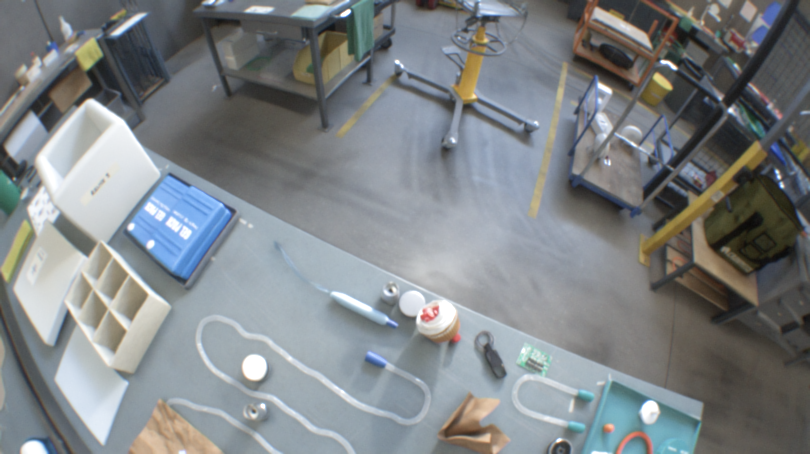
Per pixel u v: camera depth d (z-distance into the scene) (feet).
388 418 1.505
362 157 5.927
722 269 3.940
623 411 1.544
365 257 4.988
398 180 5.734
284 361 1.592
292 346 1.635
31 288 1.329
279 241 1.922
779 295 3.182
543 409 1.565
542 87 7.701
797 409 3.497
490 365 1.653
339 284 1.830
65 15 3.271
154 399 1.357
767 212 2.880
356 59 5.179
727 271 3.933
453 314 1.591
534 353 1.715
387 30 7.437
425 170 5.894
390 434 1.465
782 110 2.713
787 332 3.814
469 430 1.377
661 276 5.268
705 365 4.382
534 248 5.312
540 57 8.578
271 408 1.462
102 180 1.540
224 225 1.899
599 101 6.099
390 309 1.787
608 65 8.283
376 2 6.156
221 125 6.153
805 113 1.669
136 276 1.554
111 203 1.689
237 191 5.370
